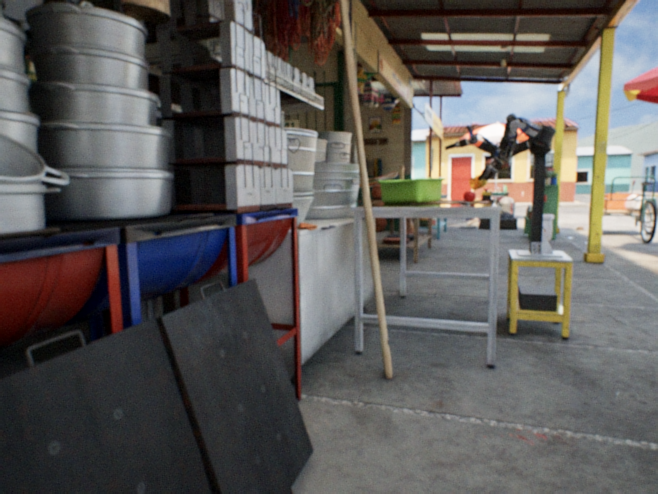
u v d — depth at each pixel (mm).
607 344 2645
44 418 770
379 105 9480
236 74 1543
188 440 1047
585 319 3138
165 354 1054
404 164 9472
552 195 7578
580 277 4556
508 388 2087
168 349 1081
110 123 1214
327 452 1601
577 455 1569
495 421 1802
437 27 6341
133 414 931
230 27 1541
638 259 5587
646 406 1909
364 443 1654
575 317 3188
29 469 729
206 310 1238
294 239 1893
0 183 766
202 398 1122
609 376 2207
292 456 1417
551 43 6268
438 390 2074
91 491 810
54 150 1204
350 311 2720
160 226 1106
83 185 1214
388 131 9489
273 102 1815
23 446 730
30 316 886
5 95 984
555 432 1719
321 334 2245
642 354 2486
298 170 2135
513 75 8597
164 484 954
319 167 2623
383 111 9470
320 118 5514
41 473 743
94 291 1075
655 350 2544
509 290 3093
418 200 2686
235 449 1179
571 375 2222
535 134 2595
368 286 3122
